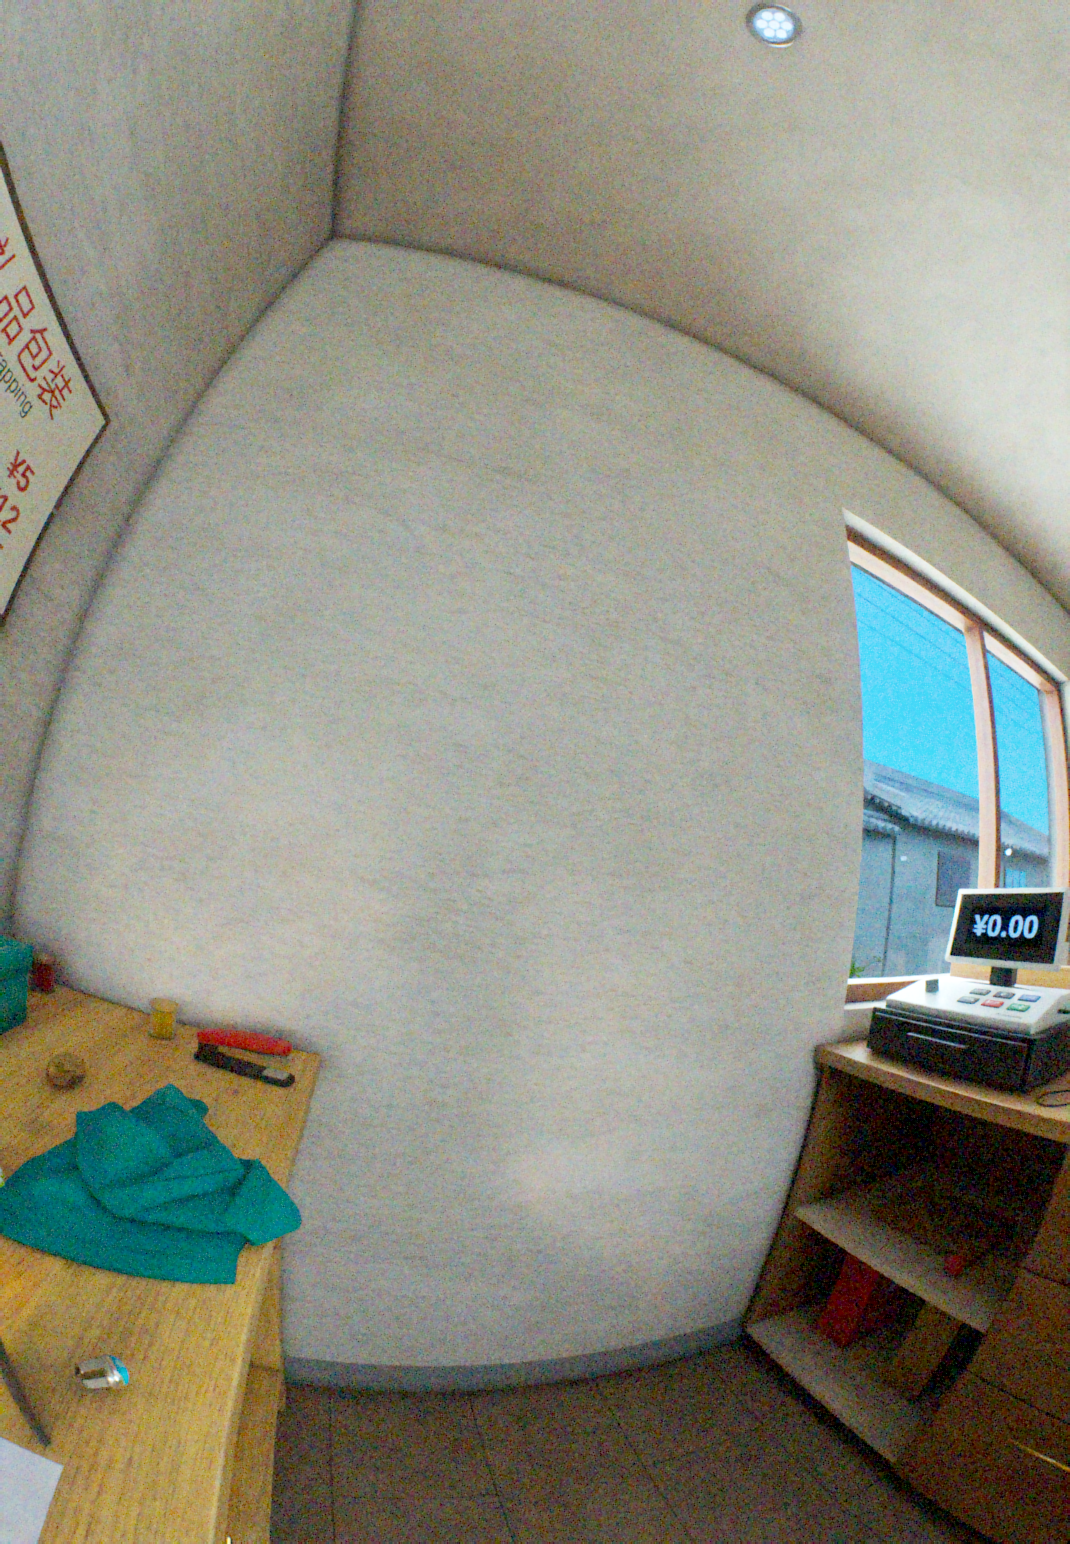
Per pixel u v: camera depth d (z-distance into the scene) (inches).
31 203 7.51
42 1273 5.56
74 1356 3.77
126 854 27.37
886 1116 38.19
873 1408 15.82
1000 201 18.05
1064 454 43.34
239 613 31.79
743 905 38.39
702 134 24.69
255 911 29.25
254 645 31.79
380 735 33.20
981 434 48.30
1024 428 43.53
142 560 30.22
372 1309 25.23
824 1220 31.28
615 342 46.29
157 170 12.98
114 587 29.38
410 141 28.20
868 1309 25.88
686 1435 19.36
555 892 34.60
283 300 36.67
